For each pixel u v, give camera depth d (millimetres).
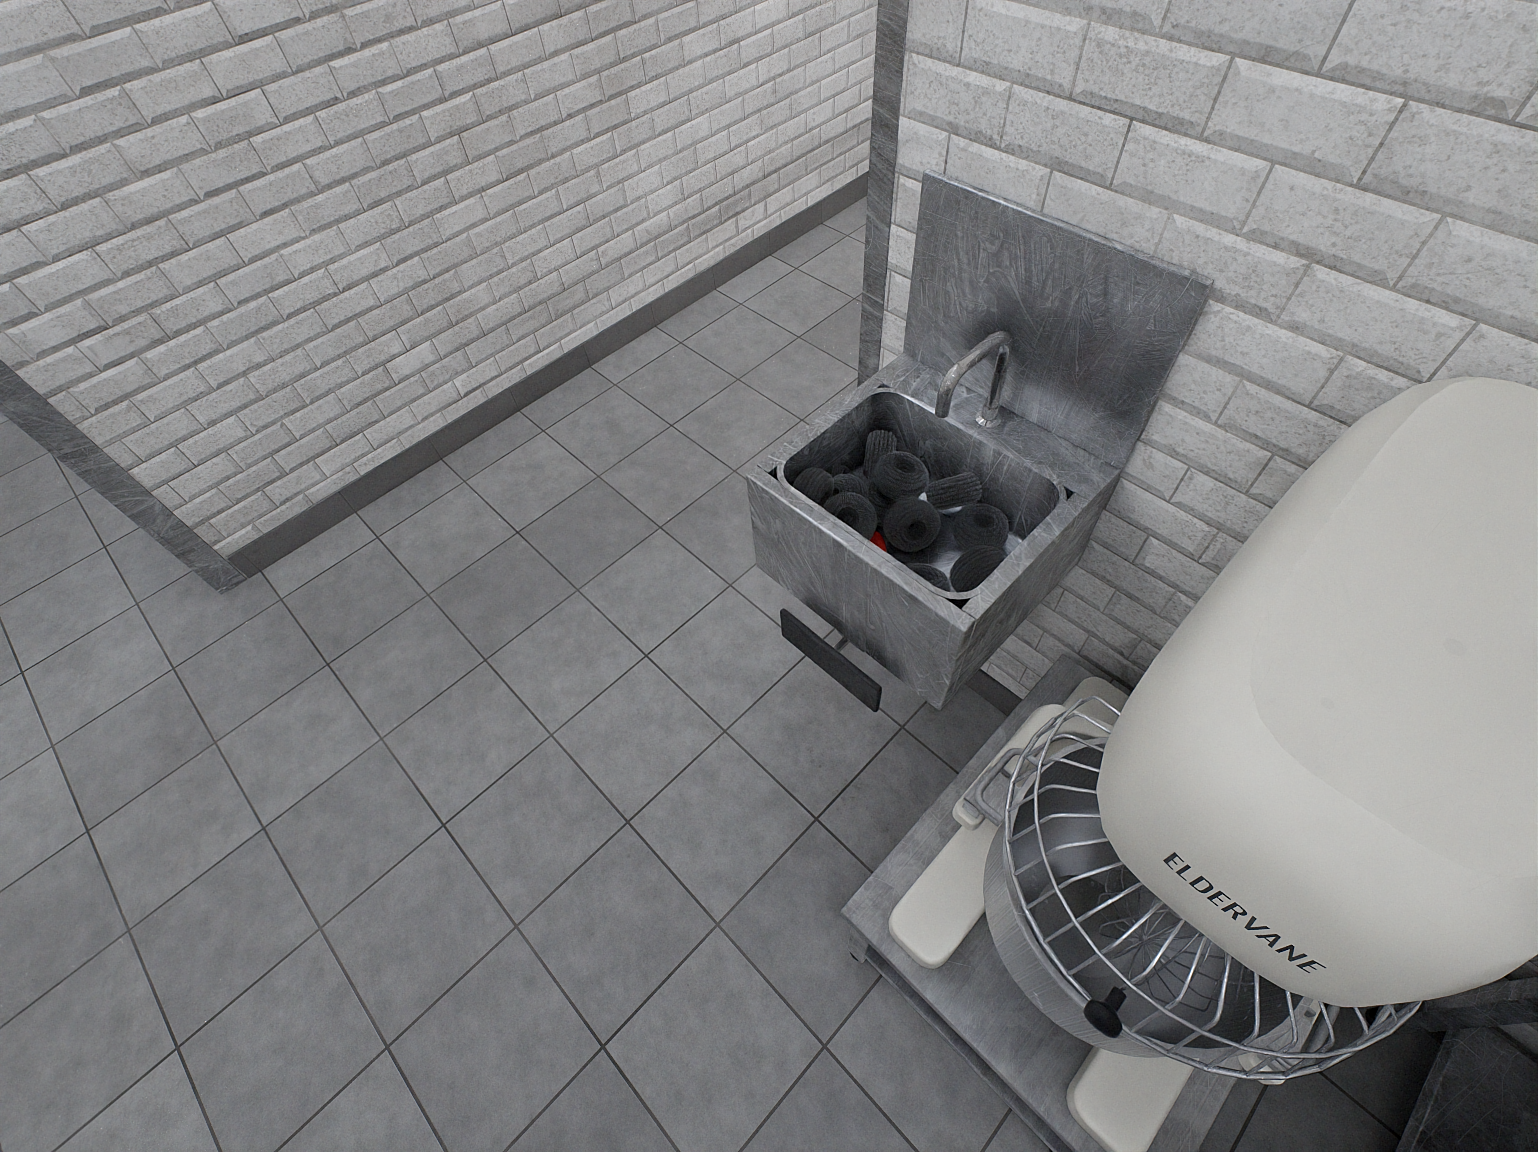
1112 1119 945
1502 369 685
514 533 2158
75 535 2252
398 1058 1411
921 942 1075
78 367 1577
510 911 1554
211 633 2012
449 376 2218
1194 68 714
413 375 2134
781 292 2773
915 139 983
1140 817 525
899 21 896
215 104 1498
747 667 1859
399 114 1740
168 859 1659
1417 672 465
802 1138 1307
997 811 954
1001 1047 1037
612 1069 1382
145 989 1506
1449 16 576
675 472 2264
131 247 1529
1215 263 808
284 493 2056
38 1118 1388
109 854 1673
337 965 1512
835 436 1165
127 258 1534
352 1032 1441
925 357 1197
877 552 992
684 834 1626
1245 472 934
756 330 2648
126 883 1633
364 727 1822
